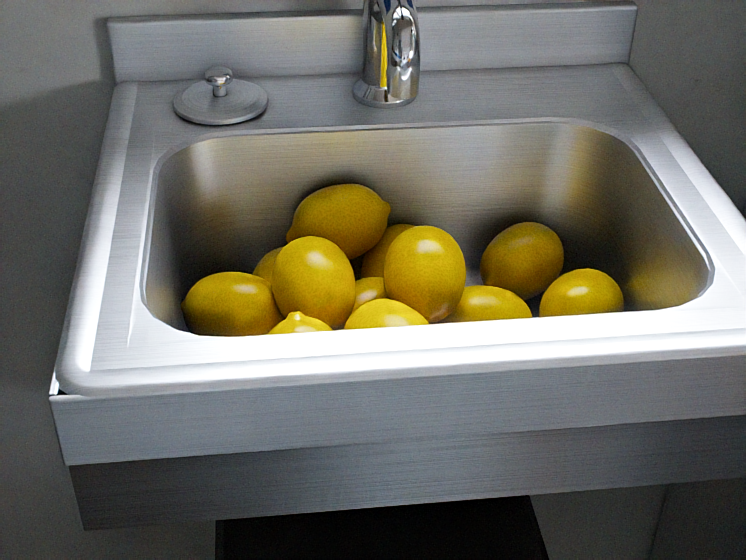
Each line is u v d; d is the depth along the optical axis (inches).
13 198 32.21
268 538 34.65
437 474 21.47
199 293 25.55
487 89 29.77
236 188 28.27
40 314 35.00
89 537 41.96
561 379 20.13
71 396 19.00
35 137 31.06
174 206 27.04
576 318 21.02
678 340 20.38
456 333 20.57
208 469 20.59
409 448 20.90
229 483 20.90
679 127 33.53
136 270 22.19
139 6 29.03
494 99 29.24
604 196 28.60
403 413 20.18
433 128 28.05
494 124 28.23
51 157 31.52
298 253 24.90
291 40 29.62
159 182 25.82
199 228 28.19
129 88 29.38
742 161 34.63
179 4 29.13
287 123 27.87
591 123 28.22
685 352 20.18
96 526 21.20
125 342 20.20
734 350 20.28
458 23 29.91
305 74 30.30
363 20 27.93
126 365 19.64
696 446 21.90
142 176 25.46
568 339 20.46
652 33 31.40
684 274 24.05
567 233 29.90
